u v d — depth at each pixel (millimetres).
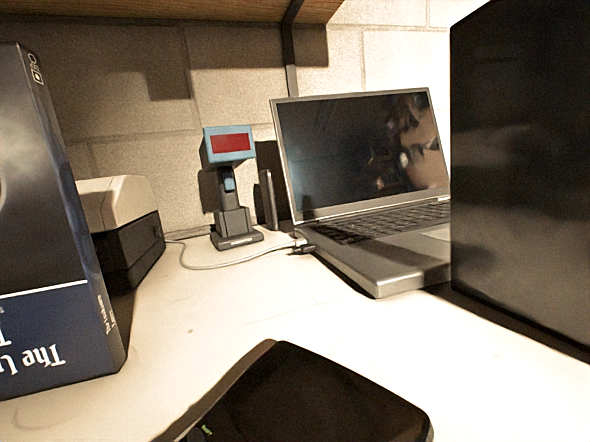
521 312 148
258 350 158
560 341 133
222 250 391
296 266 287
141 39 453
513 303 152
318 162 419
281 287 240
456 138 168
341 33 562
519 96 131
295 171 410
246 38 505
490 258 161
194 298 243
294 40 534
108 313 153
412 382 121
